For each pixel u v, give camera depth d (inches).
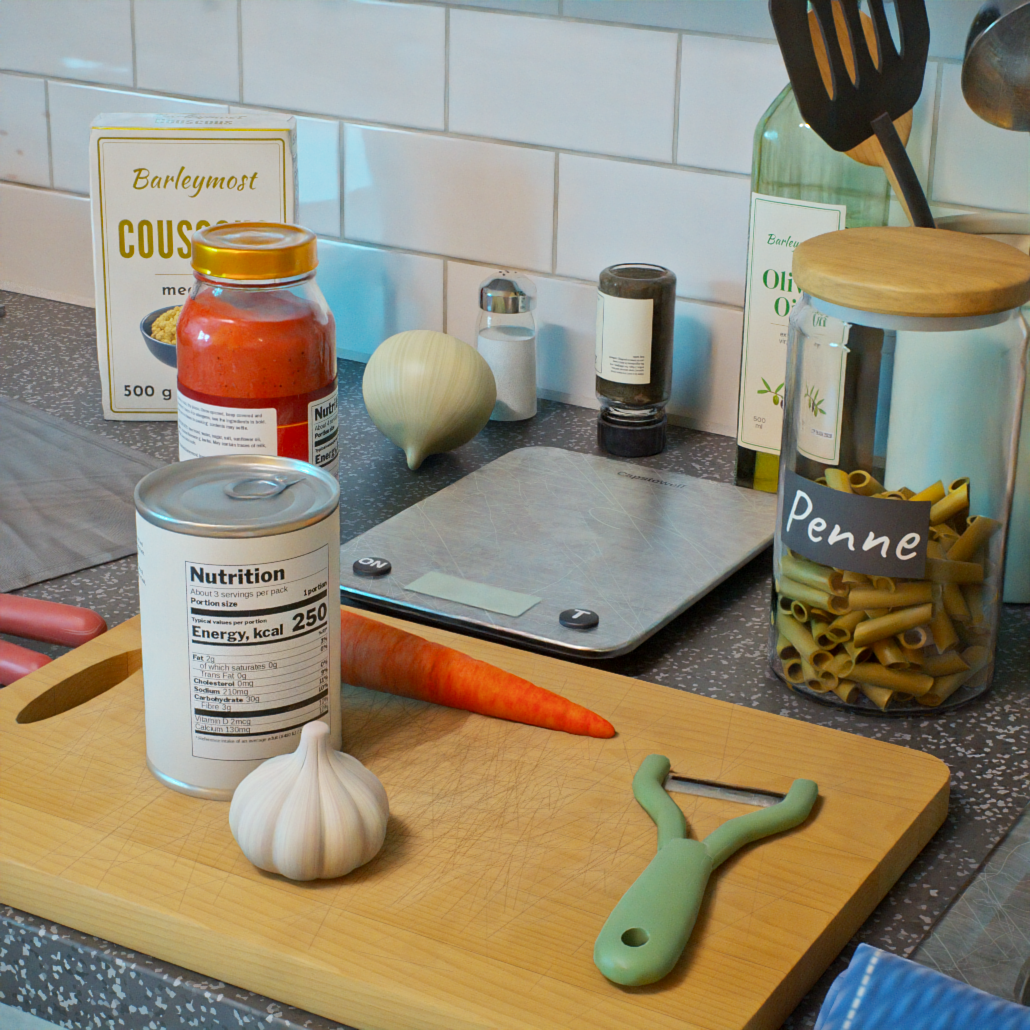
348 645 35.85
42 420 50.60
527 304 50.01
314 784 30.40
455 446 48.55
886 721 37.36
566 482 45.64
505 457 46.97
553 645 38.46
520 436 50.37
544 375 52.81
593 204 50.74
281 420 41.26
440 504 44.35
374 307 54.72
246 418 41.13
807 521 36.88
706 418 50.94
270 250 40.47
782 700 38.03
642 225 50.26
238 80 54.72
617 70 49.40
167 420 50.82
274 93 54.29
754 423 45.92
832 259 35.99
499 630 38.96
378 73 52.60
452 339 48.05
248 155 48.72
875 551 36.28
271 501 32.44
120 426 50.47
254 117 49.82
